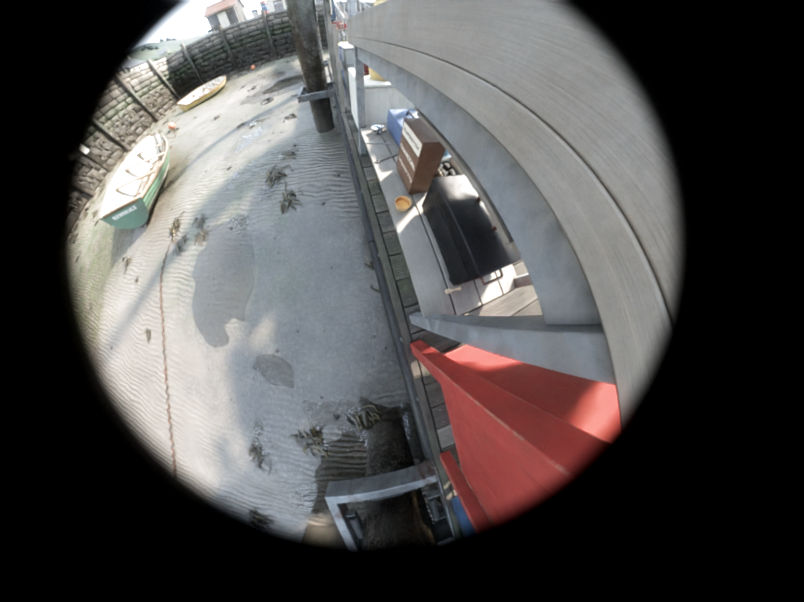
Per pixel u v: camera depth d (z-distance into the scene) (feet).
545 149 0.245
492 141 0.500
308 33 4.197
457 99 0.452
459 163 0.908
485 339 0.704
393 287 2.780
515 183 0.463
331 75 8.454
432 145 1.680
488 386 0.701
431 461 1.625
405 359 2.446
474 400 0.637
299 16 3.397
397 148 3.029
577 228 0.217
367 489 1.281
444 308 1.850
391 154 2.982
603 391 0.279
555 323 0.356
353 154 4.157
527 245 0.467
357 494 1.189
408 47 0.556
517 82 0.232
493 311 2.579
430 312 1.832
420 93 0.833
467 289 1.942
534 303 2.599
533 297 2.653
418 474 1.457
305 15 3.433
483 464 0.667
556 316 0.354
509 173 0.476
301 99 6.930
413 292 2.746
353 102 4.300
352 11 4.943
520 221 0.481
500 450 0.530
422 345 2.055
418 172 2.083
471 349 1.691
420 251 2.150
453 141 0.730
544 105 0.202
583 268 0.210
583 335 0.233
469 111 0.427
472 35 0.256
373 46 0.936
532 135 0.263
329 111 8.689
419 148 1.751
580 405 0.313
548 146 0.235
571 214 0.226
